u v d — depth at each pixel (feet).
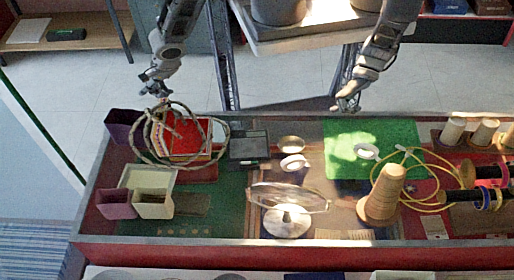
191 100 8.805
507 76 9.014
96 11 10.176
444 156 5.062
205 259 3.950
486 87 8.810
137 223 4.682
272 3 4.019
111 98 8.923
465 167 3.127
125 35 9.487
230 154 4.184
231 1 4.762
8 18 10.189
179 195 4.752
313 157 5.155
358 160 4.144
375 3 4.178
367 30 4.287
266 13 4.071
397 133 4.346
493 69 9.167
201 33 9.044
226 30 5.646
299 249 3.667
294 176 5.026
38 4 10.116
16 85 9.307
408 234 4.495
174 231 4.465
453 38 9.627
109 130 4.150
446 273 3.874
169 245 3.686
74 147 8.095
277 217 3.739
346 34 4.270
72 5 10.142
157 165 4.087
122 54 9.856
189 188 4.962
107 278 3.936
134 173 4.122
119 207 3.621
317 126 7.477
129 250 3.832
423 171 4.037
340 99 3.935
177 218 4.711
